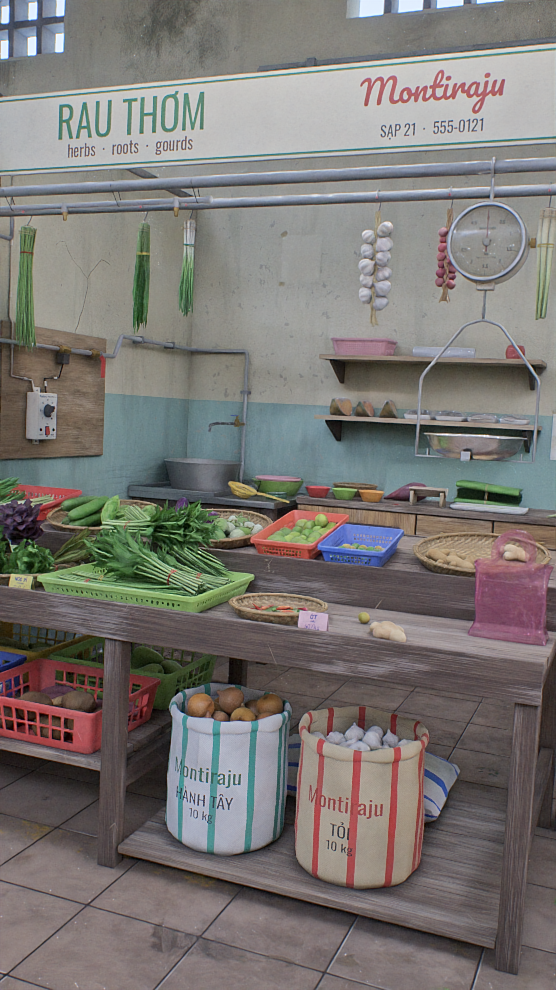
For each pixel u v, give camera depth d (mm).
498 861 2353
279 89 2825
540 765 2537
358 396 4675
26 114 3171
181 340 4896
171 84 2959
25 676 2945
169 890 2246
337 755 2140
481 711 3773
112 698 2301
